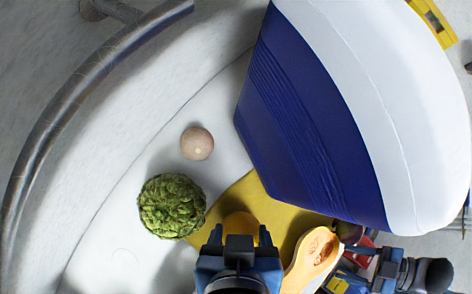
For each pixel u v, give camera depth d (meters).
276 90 0.158
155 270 0.313
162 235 0.254
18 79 0.050
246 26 0.313
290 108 0.151
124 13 0.064
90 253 0.289
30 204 0.114
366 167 0.092
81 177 0.203
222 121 0.382
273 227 0.366
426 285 0.117
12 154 0.071
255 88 0.195
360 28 0.058
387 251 0.211
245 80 0.214
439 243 0.611
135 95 0.210
